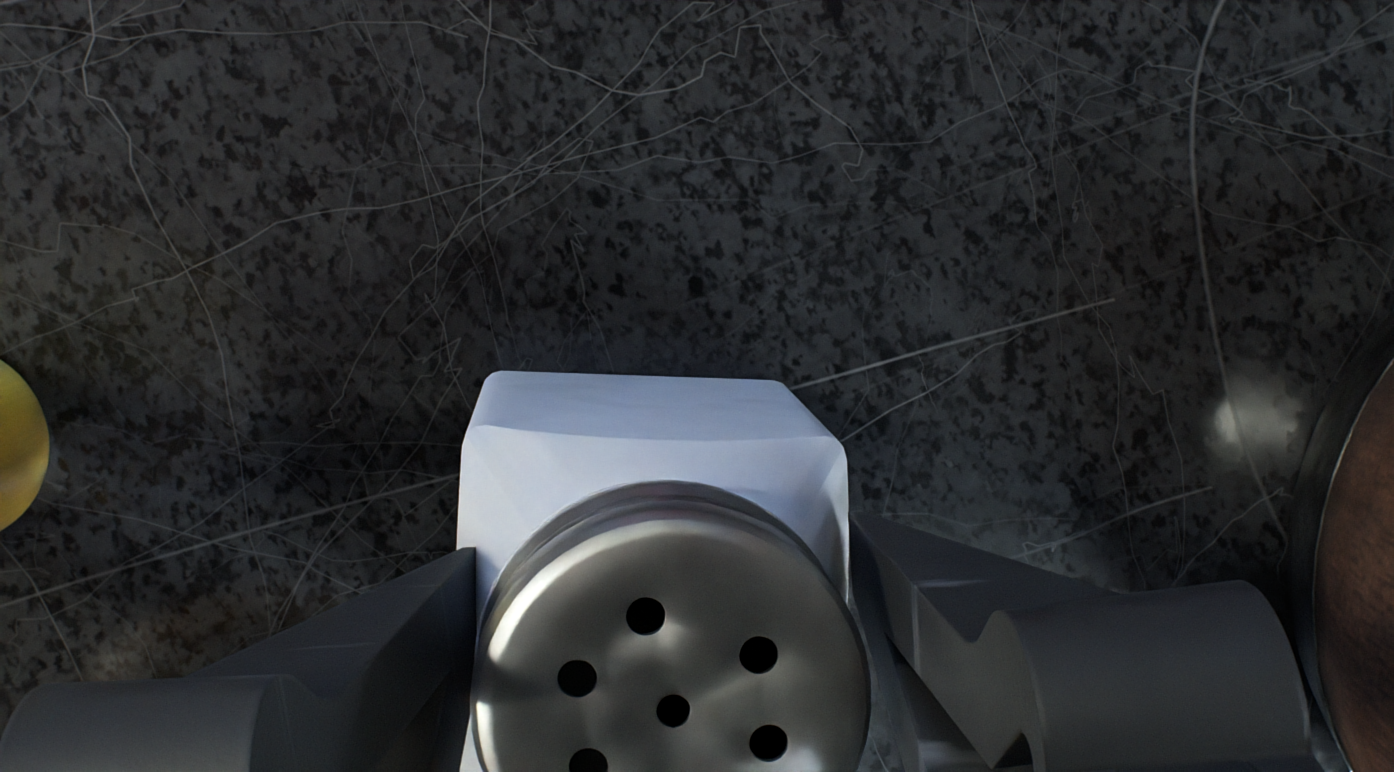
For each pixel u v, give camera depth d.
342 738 0.158
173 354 0.270
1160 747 0.134
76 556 0.272
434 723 0.189
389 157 0.268
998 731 0.148
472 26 0.267
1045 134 0.275
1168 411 0.281
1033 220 0.276
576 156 0.270
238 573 0.274
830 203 0.274
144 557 0.273
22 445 0.257
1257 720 0.134
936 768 0.180
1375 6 0.276
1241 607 0.139
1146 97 0.275
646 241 0.272
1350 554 0.240
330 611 0.185
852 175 0.273
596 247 0.272
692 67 0.270
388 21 0.266
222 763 0.136
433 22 0.267
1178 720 0.134
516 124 0.269
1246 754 0.134
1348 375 0.276
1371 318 0.281
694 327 0.274
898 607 0.185
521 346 0.273
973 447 0.280
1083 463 0.281
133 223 0.267
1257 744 0.134
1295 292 0.280
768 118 0.272
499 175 0.270
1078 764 0.134
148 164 0.266
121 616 0.274
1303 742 0.134
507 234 0.271
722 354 0.275
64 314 0.268
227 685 0.141
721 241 0.273
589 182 0.271
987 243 0.276
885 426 0.278
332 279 0.270
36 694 0.142
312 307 0.270
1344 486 0.252
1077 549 0.283
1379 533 0.229
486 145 0.269
